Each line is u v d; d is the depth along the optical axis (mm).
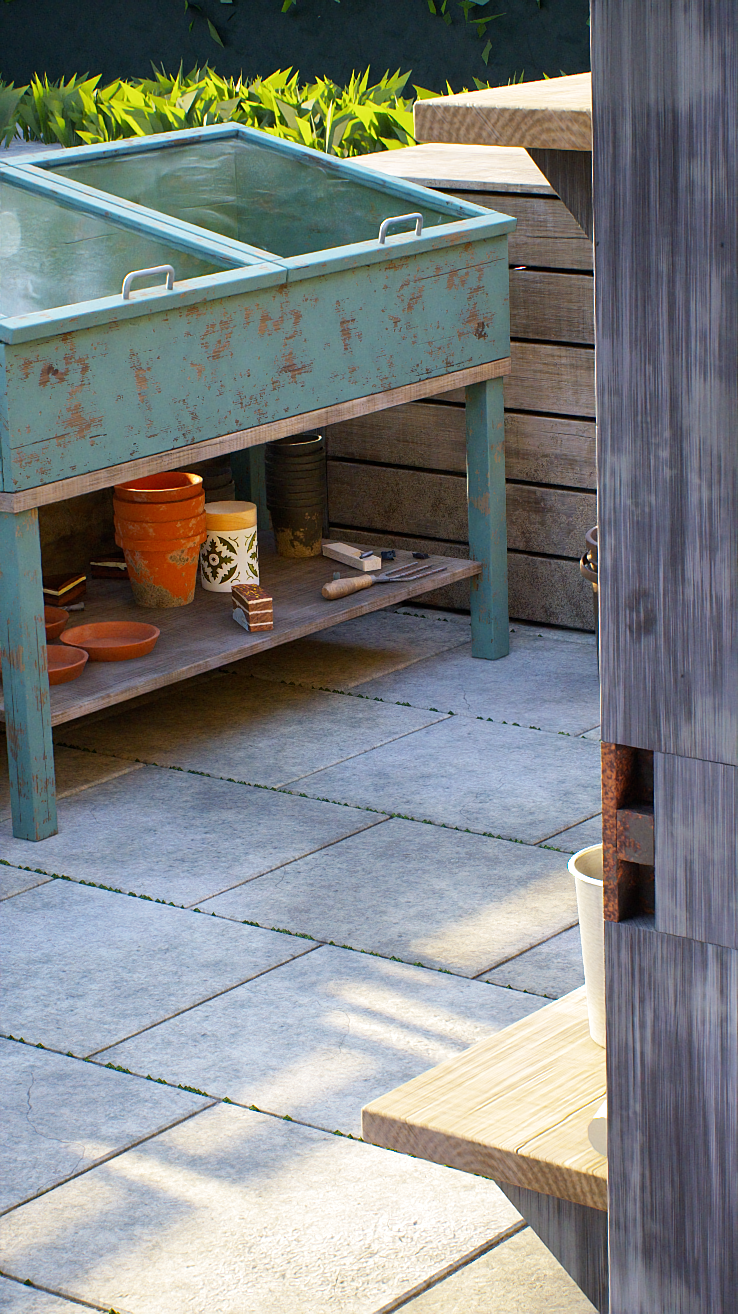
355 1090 3831
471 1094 1860
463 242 5371
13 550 4655
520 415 5780
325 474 5691
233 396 4975
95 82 14249
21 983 4213
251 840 4748
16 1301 3327
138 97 13521
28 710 4717
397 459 5980
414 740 5211
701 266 1472
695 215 1467
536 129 1637
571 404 5703
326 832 4771
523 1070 1892
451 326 5404
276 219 5293
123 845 4746
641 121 1473
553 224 5636
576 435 5712
